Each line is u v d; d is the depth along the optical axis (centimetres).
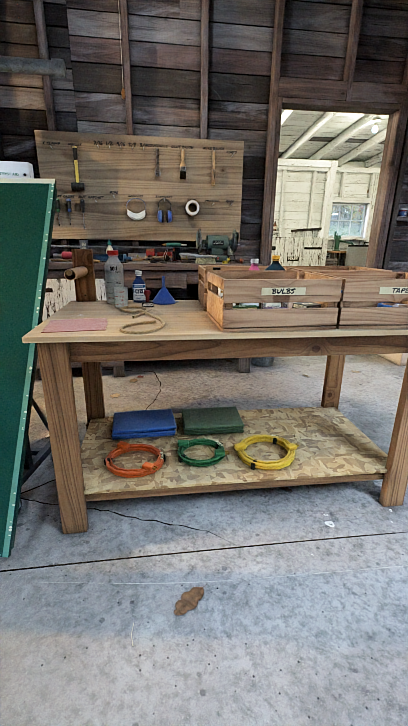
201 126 303.5
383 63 314.2
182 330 121.7
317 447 168.1
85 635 104.1
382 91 312.1
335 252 739.7
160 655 99.3
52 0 273.1
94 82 291.9
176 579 121.2
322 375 308.3
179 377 299.4
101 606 112.2
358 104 312.6
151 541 136.3
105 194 308.0
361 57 310.5
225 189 318.9
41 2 268.1
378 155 706.0
